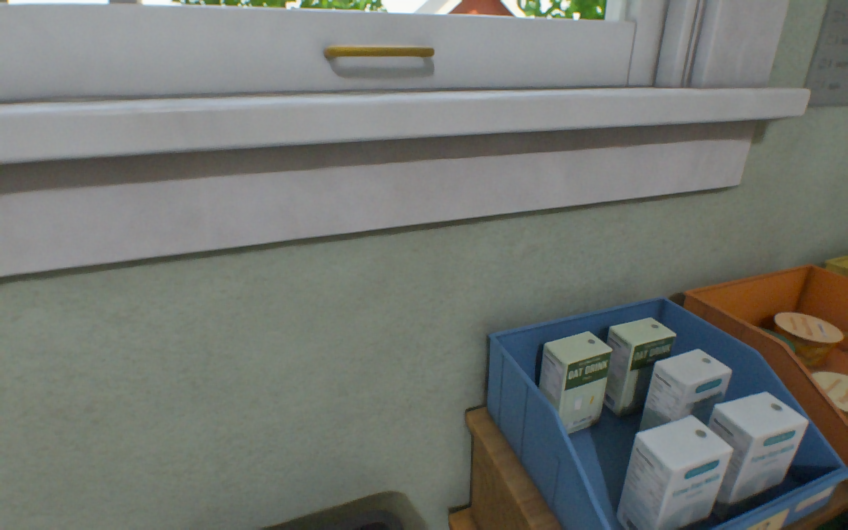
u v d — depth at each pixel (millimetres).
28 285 339
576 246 522
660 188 507
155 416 417
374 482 553
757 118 463
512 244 488
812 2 507
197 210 344
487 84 444
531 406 406
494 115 357
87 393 387
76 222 318
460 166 409
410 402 523
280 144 310
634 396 493
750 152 565
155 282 372
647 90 435
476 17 415
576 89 462
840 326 614
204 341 406
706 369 419
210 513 483
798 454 417
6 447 379
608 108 392
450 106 341
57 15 311
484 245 475
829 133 606
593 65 477
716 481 342
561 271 528
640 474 346
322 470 516
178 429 431
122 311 371
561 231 505
